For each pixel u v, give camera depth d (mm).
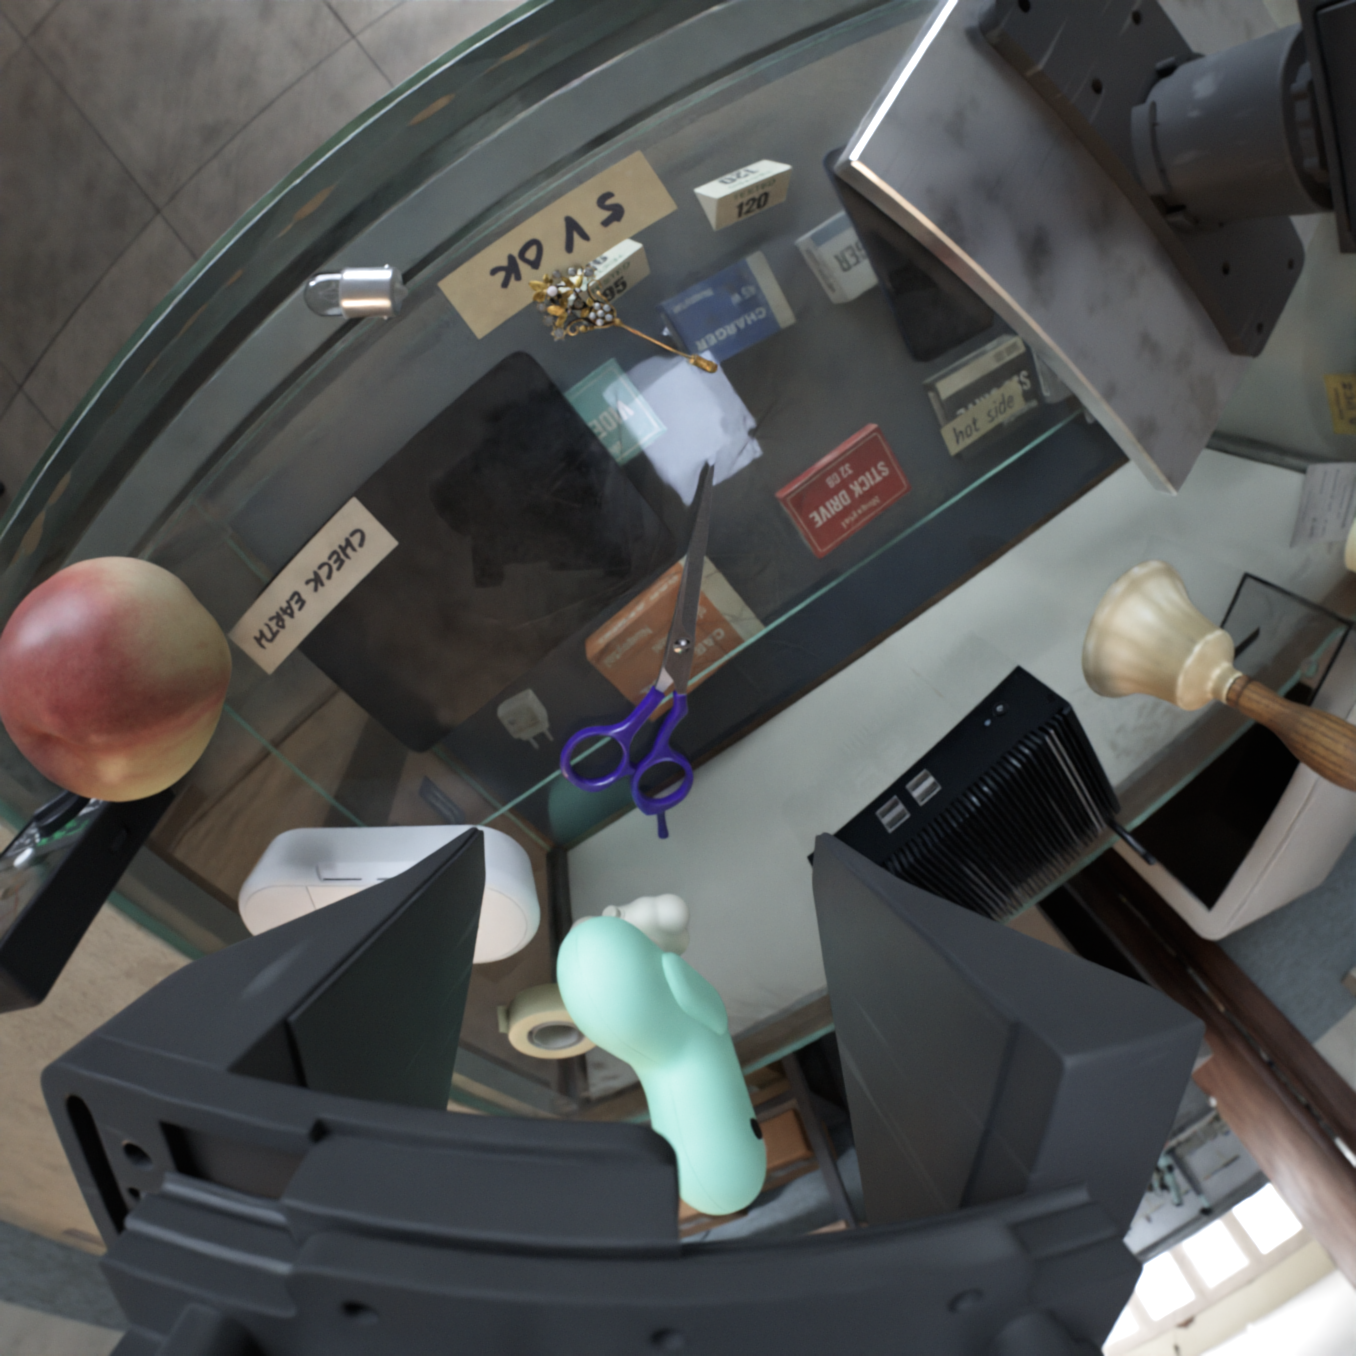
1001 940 72
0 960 119
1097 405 214
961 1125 60
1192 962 1376
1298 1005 1074
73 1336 441
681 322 474
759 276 465
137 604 146
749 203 301
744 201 297
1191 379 209
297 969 60
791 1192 1535
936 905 85
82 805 191
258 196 760
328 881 223
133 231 724
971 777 266
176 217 736
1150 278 186
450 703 418
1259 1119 1197
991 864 278
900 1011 79
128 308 783
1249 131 113
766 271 464
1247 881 721
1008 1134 52
